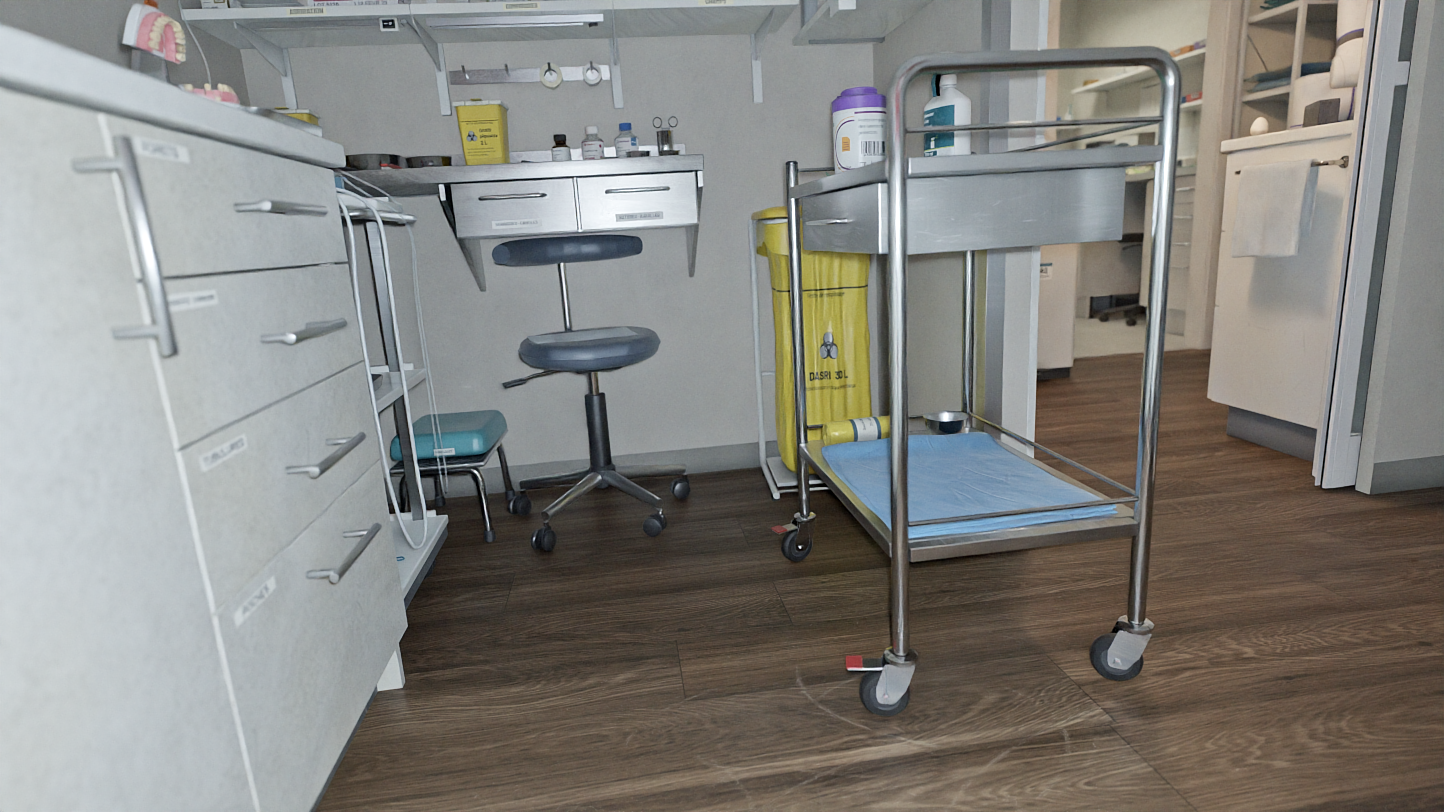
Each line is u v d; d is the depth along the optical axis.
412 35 1.896
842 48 2.138
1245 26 3.487
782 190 2.198
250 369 0.817
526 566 1.737
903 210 0.964
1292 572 1.491
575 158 2.089
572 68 2.048
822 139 2.183
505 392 2.211
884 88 2.088
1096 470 2.143
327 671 0.944
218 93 0.948
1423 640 1.240
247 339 0.816
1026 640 1.311
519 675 1.299
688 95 2.109
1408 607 1.340
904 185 0.959
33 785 0.486
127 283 0.624
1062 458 1.311
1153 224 1.028
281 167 0.940
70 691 0.524
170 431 0.670
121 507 0.593
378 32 1.852
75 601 0.536
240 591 0.760
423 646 1.414
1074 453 2.305
